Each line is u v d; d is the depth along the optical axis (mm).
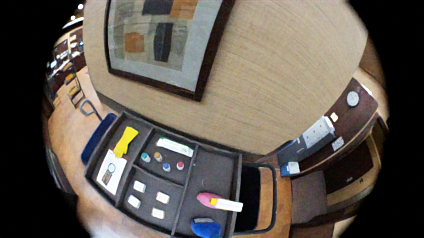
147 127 498
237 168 471
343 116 734
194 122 474
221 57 255
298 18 116
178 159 454
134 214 183
